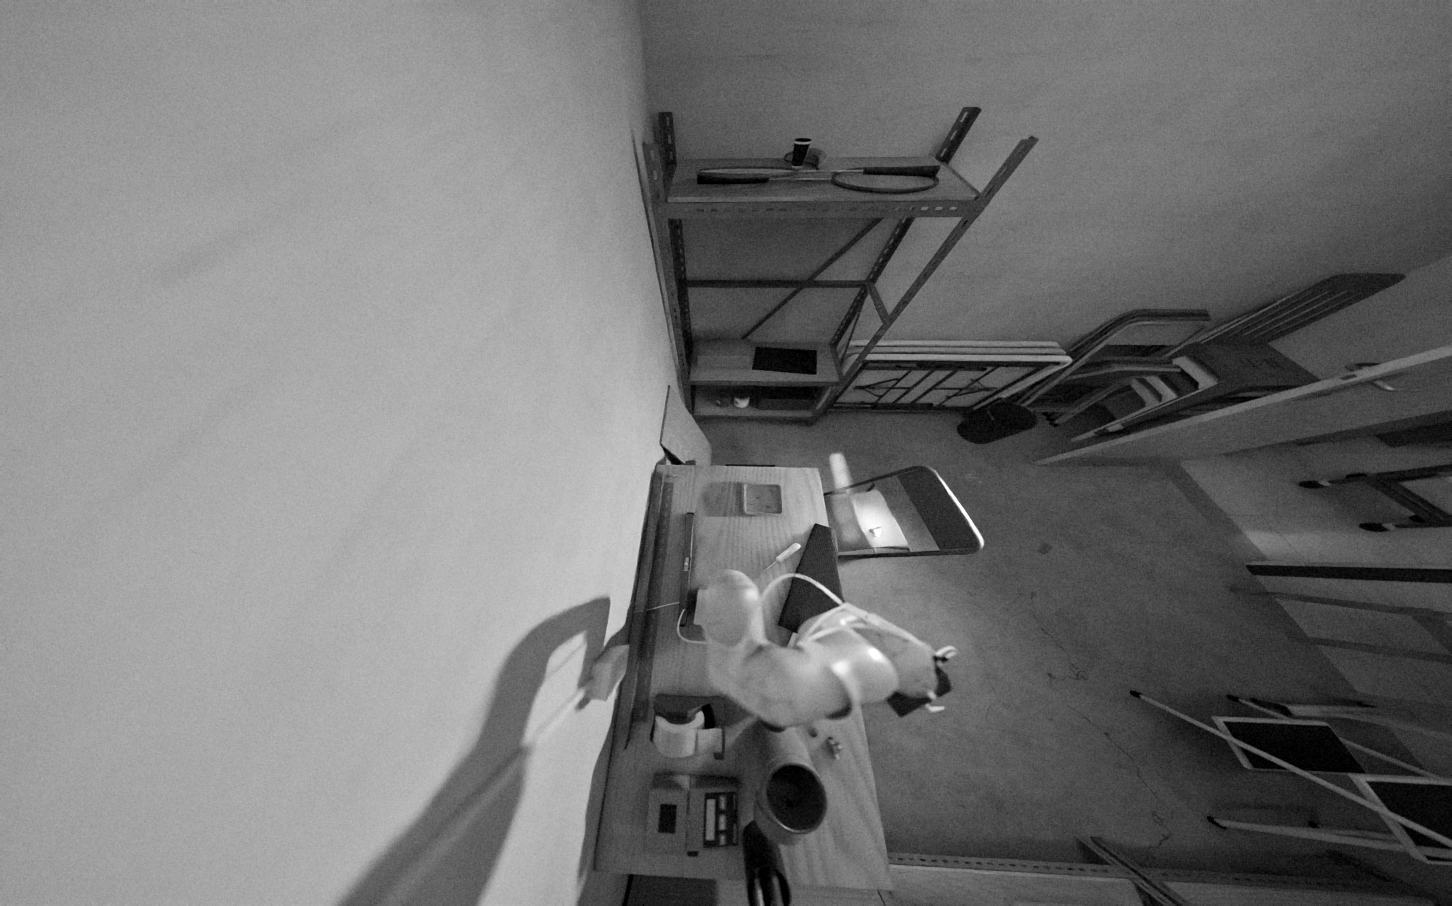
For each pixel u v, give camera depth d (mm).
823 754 634
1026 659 1329
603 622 577
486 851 283
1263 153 858
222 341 122
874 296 1199
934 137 846
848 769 622
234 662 128
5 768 87
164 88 107
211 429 120
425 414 208
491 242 262
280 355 138
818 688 290
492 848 291
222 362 122
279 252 137
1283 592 1420
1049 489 1763
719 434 2015
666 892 818
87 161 95
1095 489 1758
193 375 115
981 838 1056
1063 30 670
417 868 203
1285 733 1030
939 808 1095
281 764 143
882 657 352
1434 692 1119
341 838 168
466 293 238
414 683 207
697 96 783
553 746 402
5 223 84
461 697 248
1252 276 1220
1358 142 831
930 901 892
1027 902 888
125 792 105
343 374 162
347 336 163
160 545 110
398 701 197
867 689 315
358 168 165
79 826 97
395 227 185
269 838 140
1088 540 1601
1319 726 1038
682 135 857
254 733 134
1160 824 1066
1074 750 1171
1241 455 1864
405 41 187
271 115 133
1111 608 1429
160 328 108
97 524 98
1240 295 1307
